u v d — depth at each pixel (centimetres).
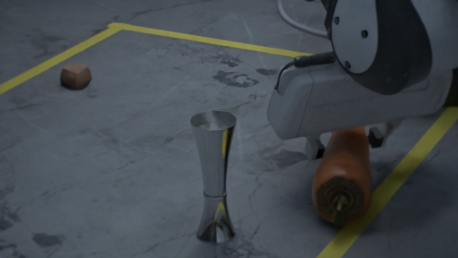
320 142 112.1
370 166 115.5
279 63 145.4
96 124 127.5
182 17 164.9
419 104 111.4
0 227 104.8
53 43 154.9
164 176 114.3
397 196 109.0
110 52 150.9
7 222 105.7
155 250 100.1
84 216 106.5
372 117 109.7
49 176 114.9
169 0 173.2
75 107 132.5
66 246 101.1
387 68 85.5
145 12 167.6
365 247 99.8
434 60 87.1
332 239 101.2
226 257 98.6
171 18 164.6
